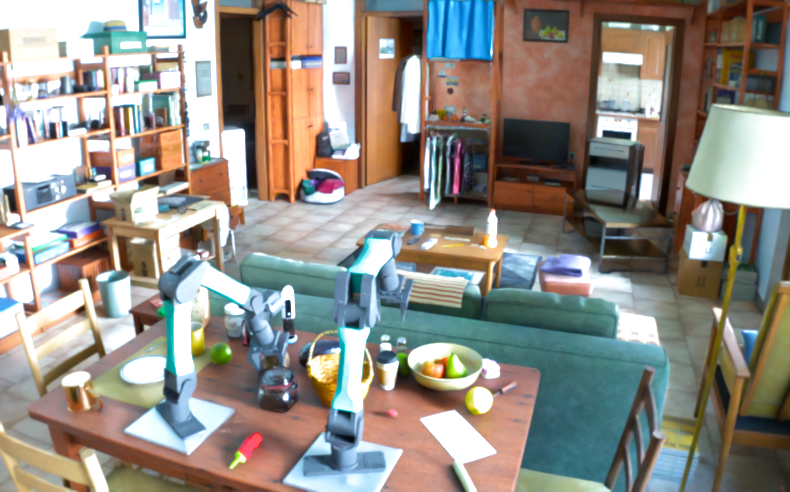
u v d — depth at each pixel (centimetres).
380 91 769.7
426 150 653.1
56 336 211.4
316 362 176.5
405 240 430.2
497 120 689.0
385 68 769.7
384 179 814.7
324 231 595.4
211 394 176.3
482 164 686.2
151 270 419.0
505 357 205.1
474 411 167.2
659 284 472.7
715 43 526.6
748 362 249.8
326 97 748.7
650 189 810.5
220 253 470.1
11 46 321.2
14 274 345.4
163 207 432.1
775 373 222.4
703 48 592.6
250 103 1172.3
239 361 196.0
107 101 404.7
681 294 450.7
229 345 206.4
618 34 886.9
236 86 1170.9
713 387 263.8
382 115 783.5
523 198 666.9
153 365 189.4
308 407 171.9
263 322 176.5
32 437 265.3
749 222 481.8
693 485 244.4
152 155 473.9
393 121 808.2
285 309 205.7
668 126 636.5
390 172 824.3
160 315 268.7
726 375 260.7
